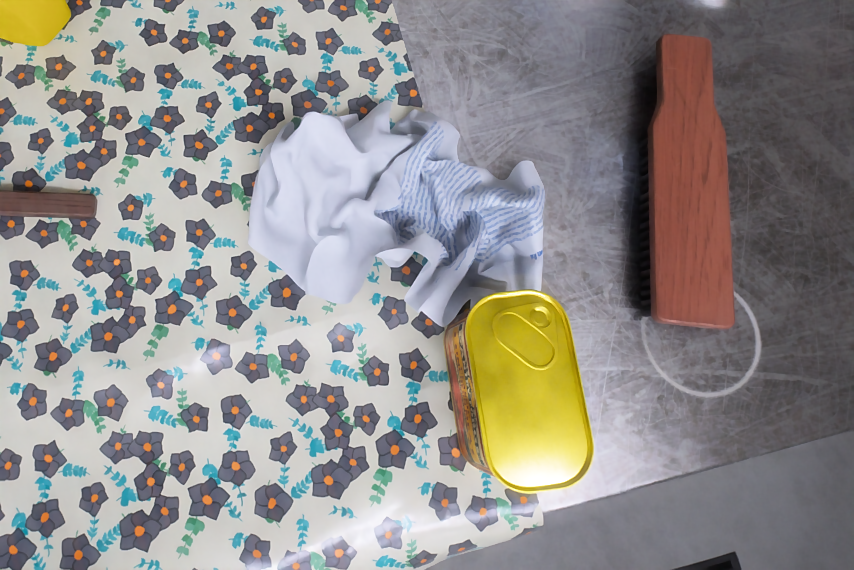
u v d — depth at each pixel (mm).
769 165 522
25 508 450
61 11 515
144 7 543
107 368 470
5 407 464
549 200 512
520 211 473
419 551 448
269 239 475
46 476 456
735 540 1288
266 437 463
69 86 525
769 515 1300
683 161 493
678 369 483
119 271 490
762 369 484
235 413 467
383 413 467
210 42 537
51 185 505
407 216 496
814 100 537
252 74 530
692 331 489
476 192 477
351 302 483
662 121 501
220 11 544
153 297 486
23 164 509
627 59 542
